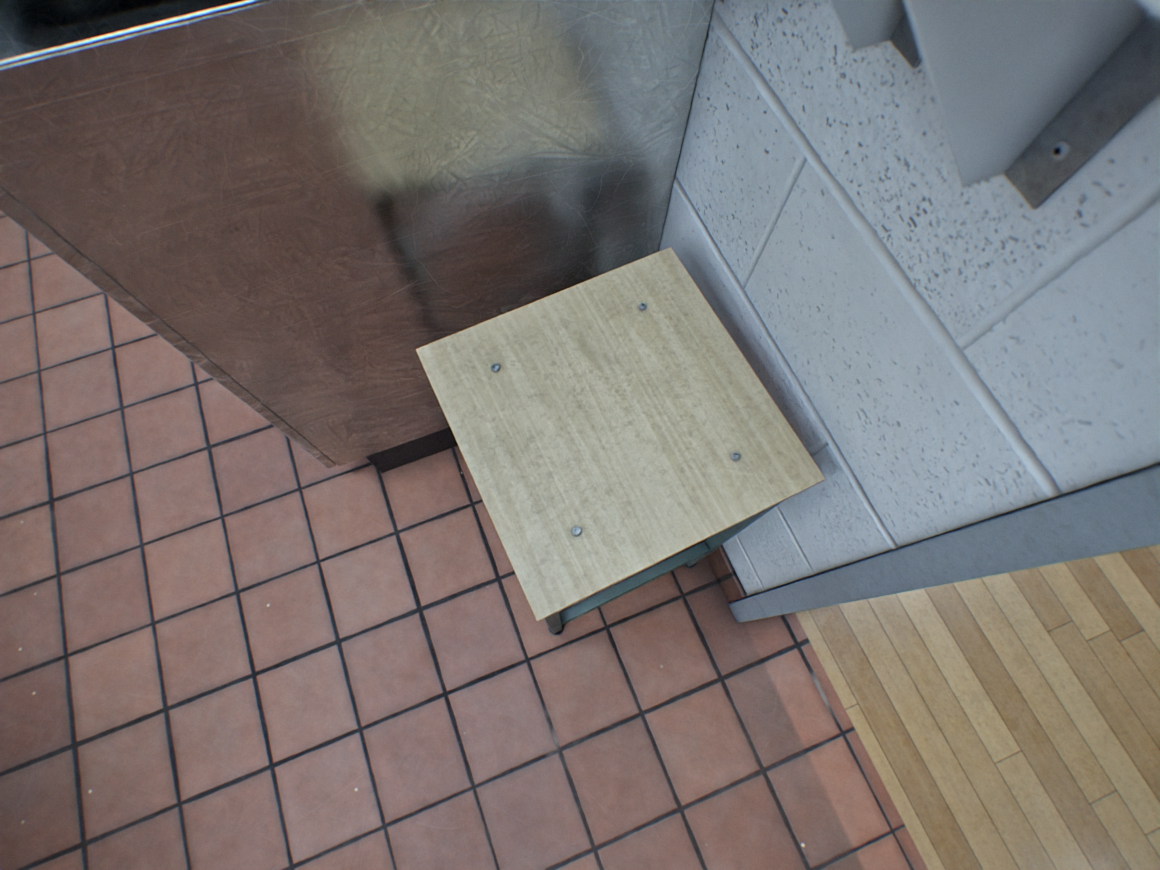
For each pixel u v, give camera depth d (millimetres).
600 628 1105
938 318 420
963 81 246
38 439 1239
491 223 676
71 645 1094
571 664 1083
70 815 998
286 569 1144
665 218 796
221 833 989
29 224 480
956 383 426
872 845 983
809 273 542
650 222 787
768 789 1012
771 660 1086
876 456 545
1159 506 312
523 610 1117
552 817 997
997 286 368
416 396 974
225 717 1051
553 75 535
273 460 1223
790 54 466
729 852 980
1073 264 321
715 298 740
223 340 683
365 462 1221
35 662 1084
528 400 618
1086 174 299
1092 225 305
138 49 390
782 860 976
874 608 1118
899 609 1118
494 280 773
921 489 502
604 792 1010
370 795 1009
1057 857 978
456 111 530
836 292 516
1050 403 362
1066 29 241
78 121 424
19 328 1334
